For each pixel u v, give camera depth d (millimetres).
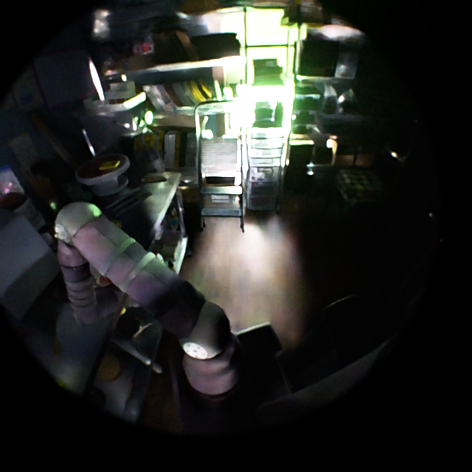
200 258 1996
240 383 426
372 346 239
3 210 709
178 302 377
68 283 477
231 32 1337
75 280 475
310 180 2101
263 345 530
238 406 422
